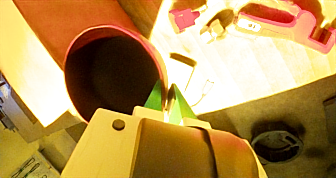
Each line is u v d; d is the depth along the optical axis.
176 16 0.264
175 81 0.398
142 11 0.357
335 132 0.951
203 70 0.364
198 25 0.319
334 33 0.192
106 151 0.057
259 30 0.251
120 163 0.055
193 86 0.398
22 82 0.320
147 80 0.205
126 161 0.056
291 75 0.281
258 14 0.260
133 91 0.216
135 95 0.215
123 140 0.064
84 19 0.278
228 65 0.332
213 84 0.370
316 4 0.205
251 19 0.250
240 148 0.053
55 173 3.163
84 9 0.287
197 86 0.392
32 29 0.201
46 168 3.056
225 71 0.341
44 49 0.207
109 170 0.051
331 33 0.197
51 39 0.219
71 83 0.176
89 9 0.296
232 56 0.319
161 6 0.332
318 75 0.254
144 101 0.205
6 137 2.720
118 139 0.064
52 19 0.231
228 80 0.348
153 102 0.114
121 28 0.129
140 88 0.211
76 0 0.280
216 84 0.367
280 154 1.320
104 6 0.330
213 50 0.331
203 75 0.370
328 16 0.203
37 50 0.218
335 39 0.195
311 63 0.252
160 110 0.107
